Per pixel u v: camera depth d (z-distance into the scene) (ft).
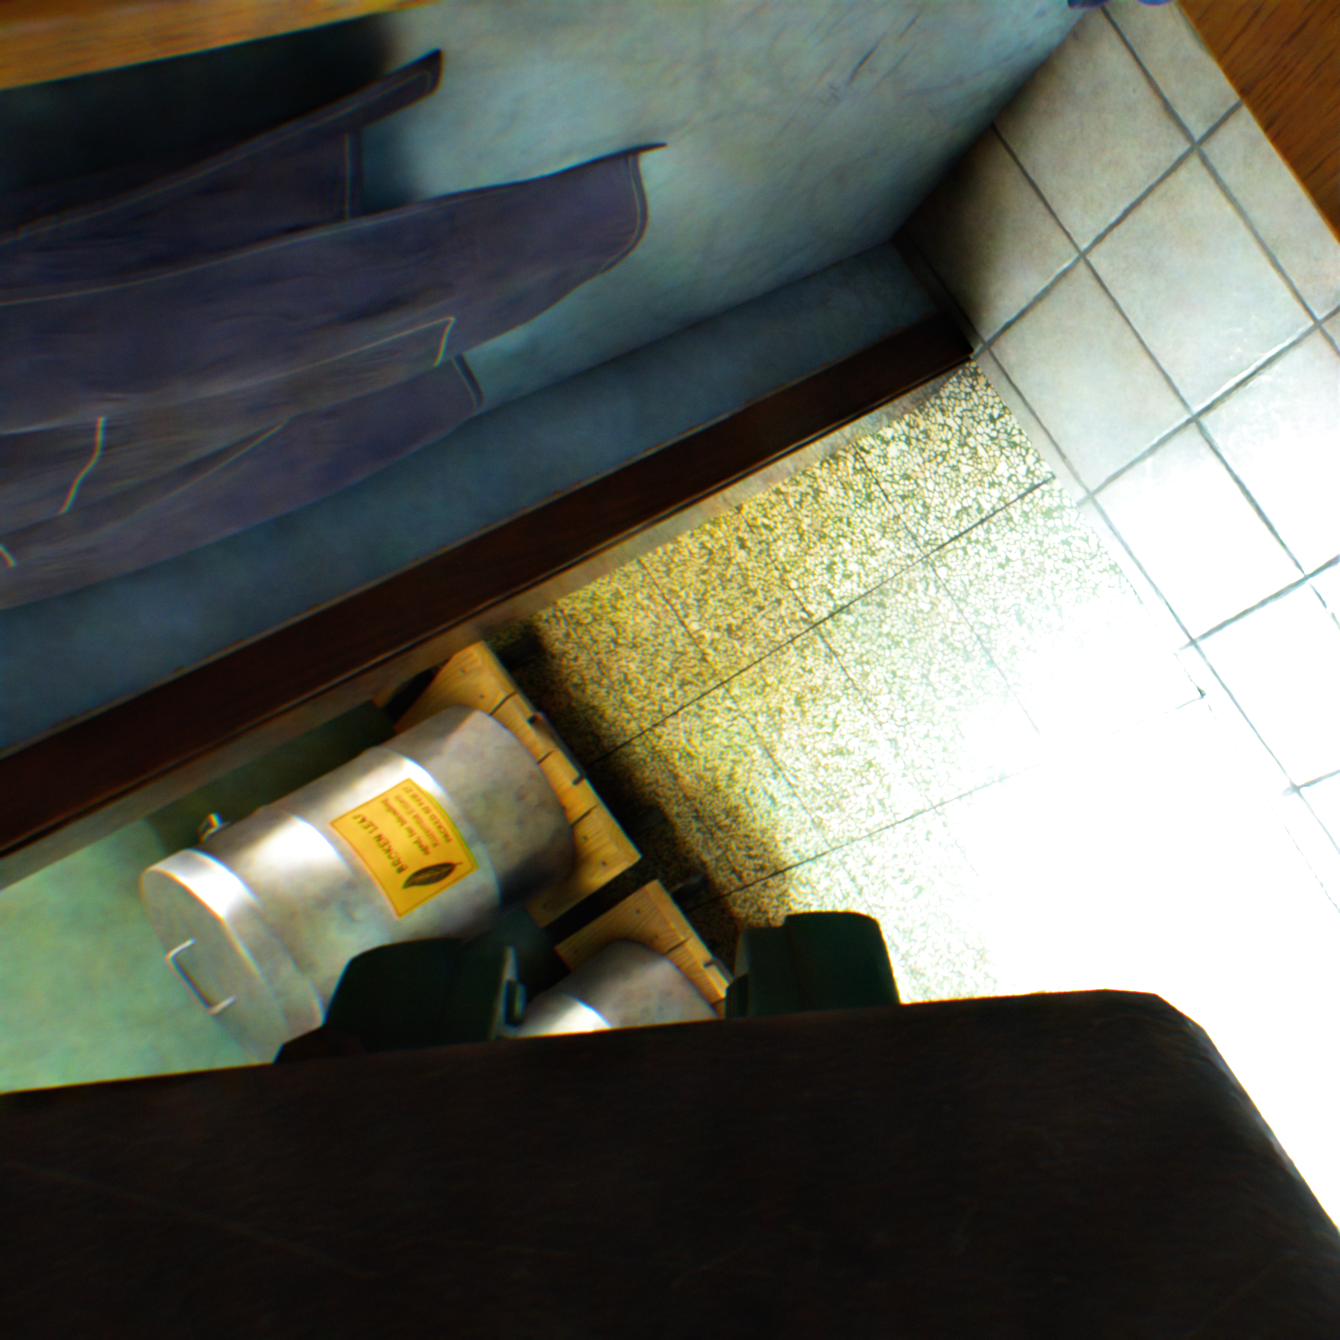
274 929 8.180
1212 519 5.860
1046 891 7.496
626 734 9.256
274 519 4.667
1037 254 5.808
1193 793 6.582
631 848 9.157
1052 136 5.534
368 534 4.784
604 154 3.895
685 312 5.434
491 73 3.237
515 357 4.811
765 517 7.534
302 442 3.708
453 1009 0.377
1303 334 5.265
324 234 2.740
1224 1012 7.083
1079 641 6.595
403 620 4.709
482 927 9.062
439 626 4.757
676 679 8.663
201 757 4.370
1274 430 5.509
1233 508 5.776
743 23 3.720
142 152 2.805
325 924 8.309
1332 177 1.792
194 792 9.500
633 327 5.236
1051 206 5.671
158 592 4.453
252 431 3.088
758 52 3.911
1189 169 5.253
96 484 2.914
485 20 3.053
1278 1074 7.042
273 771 9.738
